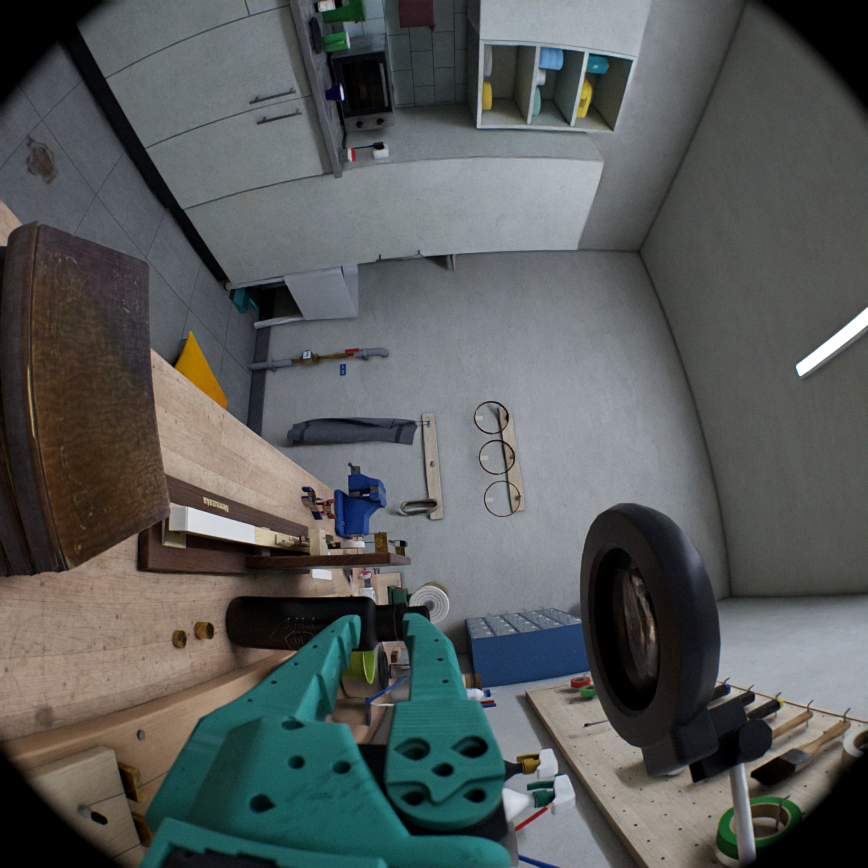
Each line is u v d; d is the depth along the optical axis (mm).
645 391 2368
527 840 395
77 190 893
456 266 2729
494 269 2710
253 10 720
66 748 138
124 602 285
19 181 622
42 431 148
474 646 1350
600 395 2370
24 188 651
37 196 716
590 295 2617
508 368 2450
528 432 2312
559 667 1305
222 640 440
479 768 52
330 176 1485
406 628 127
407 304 2634
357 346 2543
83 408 182
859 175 738
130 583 300
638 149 1867
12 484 143
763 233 1424
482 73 1249
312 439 2249
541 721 904
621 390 2376
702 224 1904
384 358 2505
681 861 234
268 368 2523
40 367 147
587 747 661
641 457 2231
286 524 697
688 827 296
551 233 1904
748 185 1417
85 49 623
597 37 1035
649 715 190
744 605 1597
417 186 1591
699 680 160
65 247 157
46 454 150
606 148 1890
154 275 1448
